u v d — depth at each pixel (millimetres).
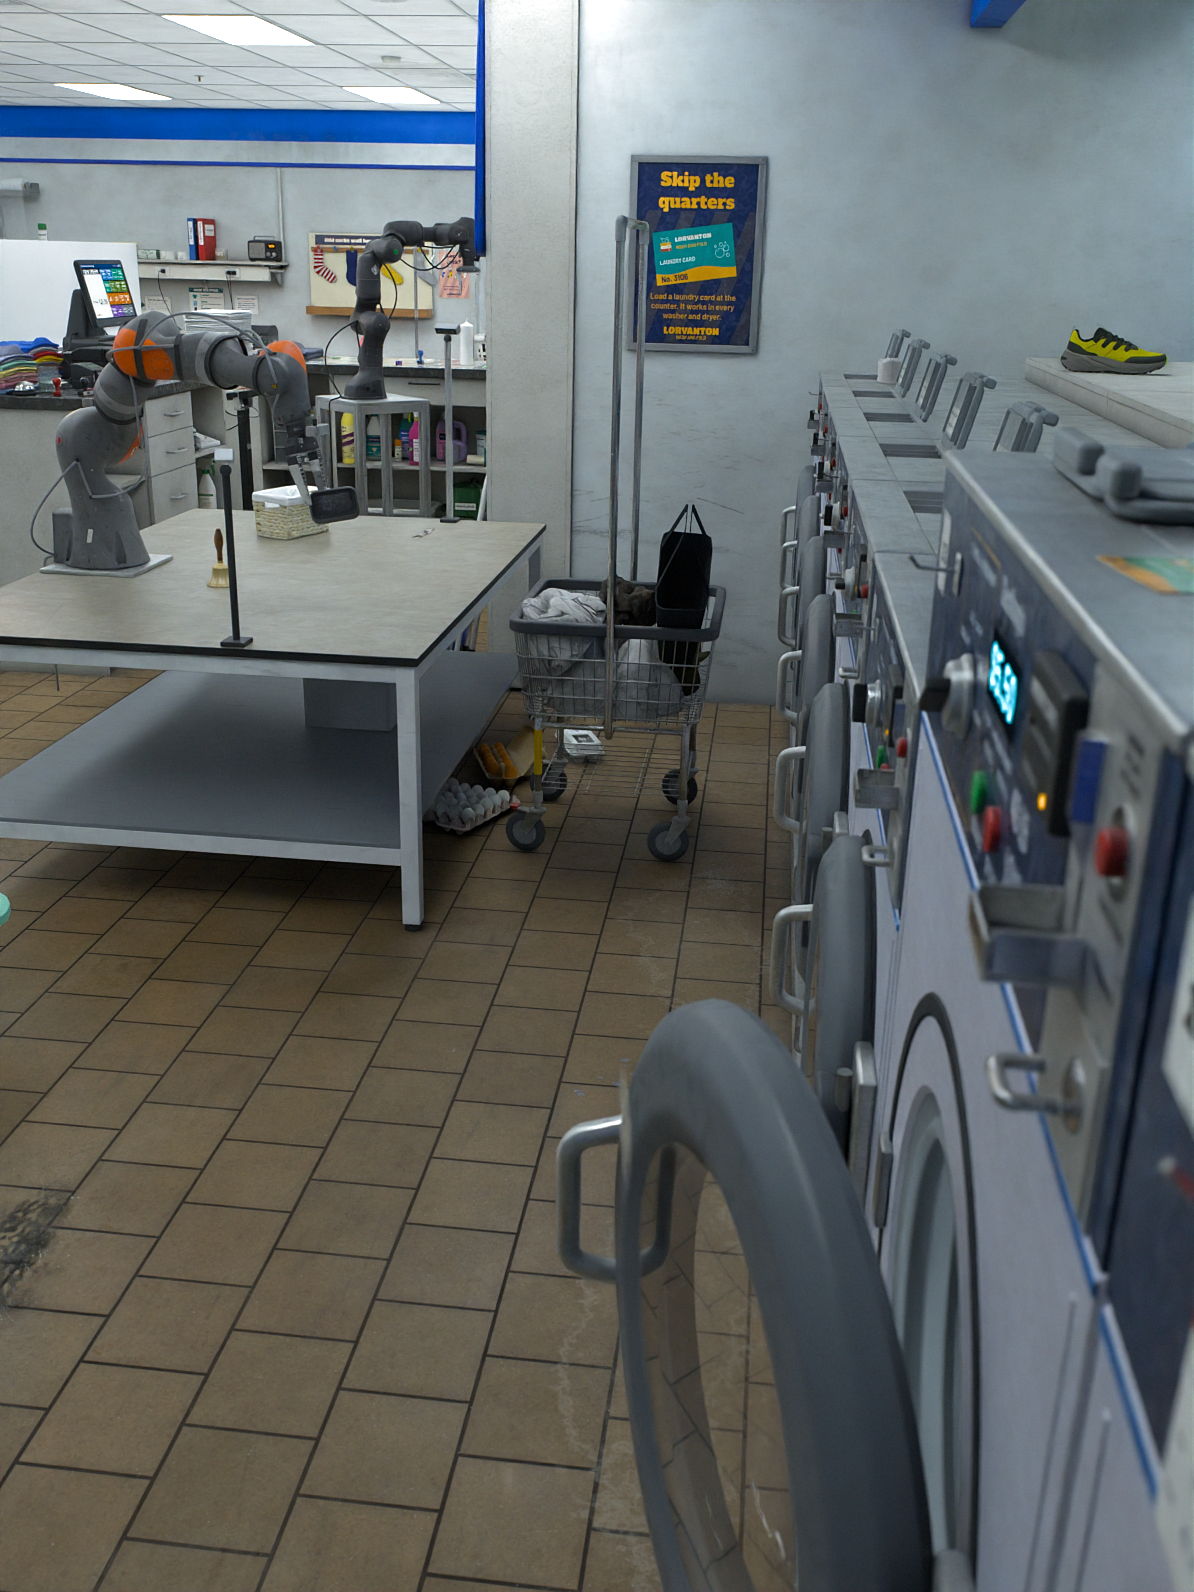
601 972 3499
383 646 3525
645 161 5028
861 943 1553
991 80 4831
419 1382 2214
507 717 5416
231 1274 2437
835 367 5195
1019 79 4820
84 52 10086
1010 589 839
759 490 5373
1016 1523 665
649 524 5463
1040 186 4921
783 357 5205
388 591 4100
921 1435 1204
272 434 7731
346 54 9896
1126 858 526
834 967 1556
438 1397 2186
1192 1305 436
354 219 11151
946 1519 1155
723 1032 980
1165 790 498
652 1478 1182
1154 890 504
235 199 11204
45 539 5649
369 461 7646
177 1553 1914
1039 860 707
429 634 3647
